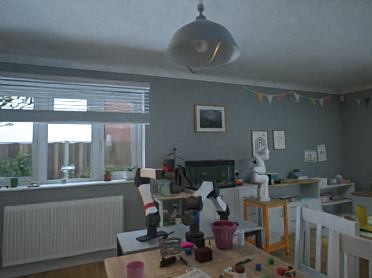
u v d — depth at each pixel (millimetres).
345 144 4877
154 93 3407
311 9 1985
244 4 1901
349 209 4470
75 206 2794
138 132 3449
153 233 1562
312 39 2554
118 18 2064
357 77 4043
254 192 3423
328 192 4571
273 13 2038
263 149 3332
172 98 3507
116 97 3383
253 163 3975
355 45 2727
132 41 2518
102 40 2474
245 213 3161
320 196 4361
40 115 2747
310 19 2144
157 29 2276
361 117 4598
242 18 2111
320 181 4140
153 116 3376
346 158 4855
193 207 1360
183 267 1183
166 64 3240
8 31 2231
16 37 2352
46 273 2678
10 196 2667
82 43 2529
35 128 2972
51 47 2604
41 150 2964
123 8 1918
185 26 1059
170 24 2189
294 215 3691
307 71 3666
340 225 1330
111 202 2951
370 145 4449
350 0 1868
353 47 2783
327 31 2378
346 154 4856
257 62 3235
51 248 2668
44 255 2639
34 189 2726
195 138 3601
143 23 2159
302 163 4402
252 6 1930
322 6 1944
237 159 3860
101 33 2323
